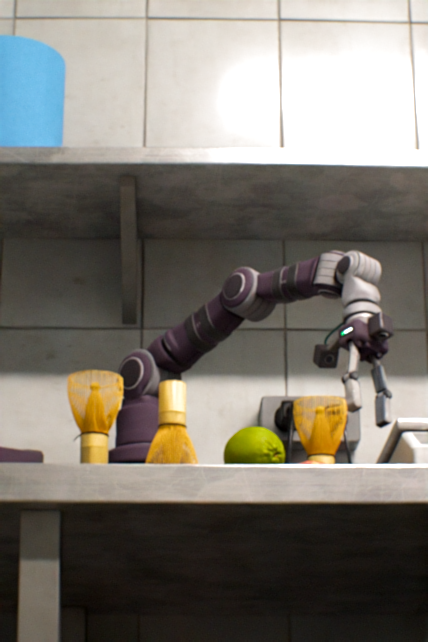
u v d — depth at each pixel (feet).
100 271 7.929
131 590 6.807
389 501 5.390
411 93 8.295
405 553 6.136
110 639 7.340
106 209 7.642
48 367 7.763
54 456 7.619
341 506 5.423
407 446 5.752
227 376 7.770
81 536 5.842
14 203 7.572
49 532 5.426
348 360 6.238
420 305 7.913
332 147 8.180
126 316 7.777
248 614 7.353
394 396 7.757
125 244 7.496
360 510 5.478
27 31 8.359
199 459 7.632
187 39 8.366
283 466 5.421
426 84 8.315
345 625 7.388
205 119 8.215
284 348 7.837
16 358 7.773
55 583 5.369
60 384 7.736
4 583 6.684
